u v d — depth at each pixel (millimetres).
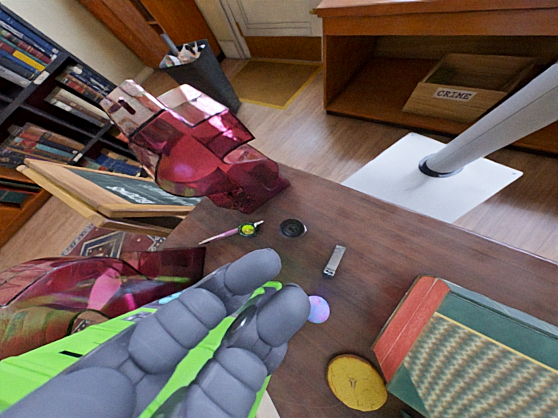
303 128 1221
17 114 981
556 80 273
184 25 1407
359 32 644
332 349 193
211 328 52
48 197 1943
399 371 135
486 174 577
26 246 1787
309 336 203
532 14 437
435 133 937
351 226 227
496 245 180
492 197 790
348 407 174
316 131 1182
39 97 999
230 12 1317
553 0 397
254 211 276
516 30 472
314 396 185
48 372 79
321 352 195
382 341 176
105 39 1752
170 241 307
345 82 1086
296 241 241
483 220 774
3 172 1664
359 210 230
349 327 194
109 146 1383
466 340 129
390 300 191
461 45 888
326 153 1107
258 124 1361
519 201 758
